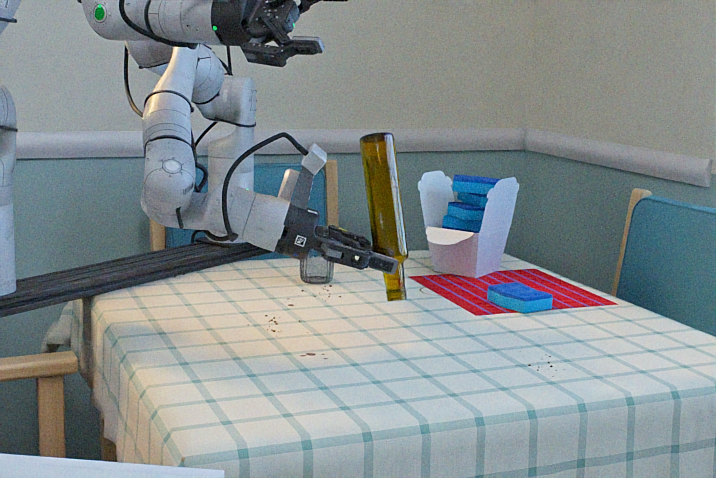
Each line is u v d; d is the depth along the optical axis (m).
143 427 1.238
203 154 2.433
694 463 1.340
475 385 1.307
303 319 1.592
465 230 1.946
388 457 1.160
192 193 1.374
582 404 1.266
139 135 2.362
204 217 1.369
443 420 1.192
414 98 2.630
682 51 2.180
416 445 1.172
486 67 2.694
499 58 2.704
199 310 1.627
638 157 2.311
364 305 1.687
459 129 2.691
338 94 2.546
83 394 2.445
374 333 1.527
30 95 2.261
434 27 2.612
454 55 2.650
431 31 2.611
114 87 2.328
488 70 2.698
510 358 1.424
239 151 1.953
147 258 1.855
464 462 1.202
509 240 2.832
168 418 1.164
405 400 1.245
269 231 1.358
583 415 1.260
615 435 1.285
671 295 1.871
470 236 1.857
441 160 2.697
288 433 1.130
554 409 1.249
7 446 2.398
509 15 2.690
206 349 1.425
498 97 2.726
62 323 1.894
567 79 2.588
